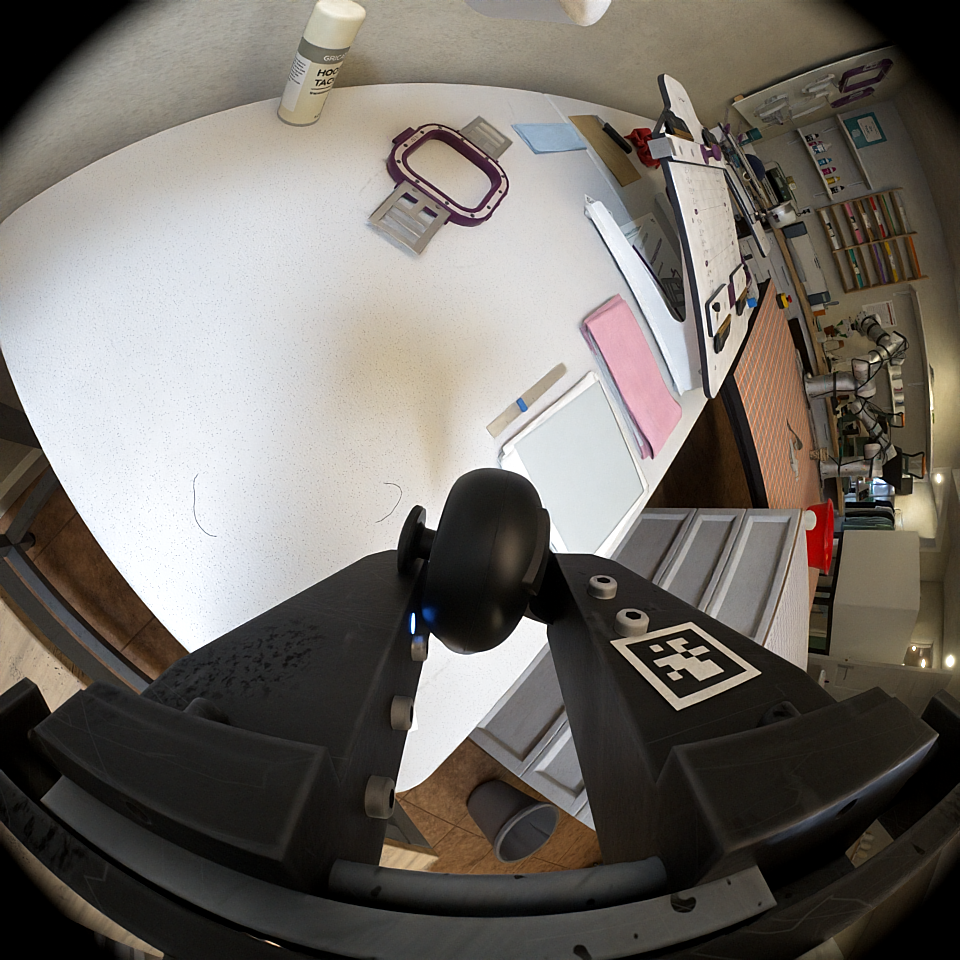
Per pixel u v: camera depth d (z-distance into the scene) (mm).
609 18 320
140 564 217
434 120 368
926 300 1418
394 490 346
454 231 386
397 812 382
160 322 224
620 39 391
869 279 1668
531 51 392
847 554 2372
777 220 1299
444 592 69
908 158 895
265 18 147
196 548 246
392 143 337
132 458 216
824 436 2278
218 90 207
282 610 65
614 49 427
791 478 1354
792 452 1347
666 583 1025
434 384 371
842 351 2233
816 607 3325
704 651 54
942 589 2176
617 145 625
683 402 661
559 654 86
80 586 591
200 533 249
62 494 573
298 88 219
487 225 413
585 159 548
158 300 220
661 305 570
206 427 252
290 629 59
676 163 384
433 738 357
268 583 279
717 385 597
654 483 588
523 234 446
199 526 248
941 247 1093
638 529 1317
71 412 181
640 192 654
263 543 278
